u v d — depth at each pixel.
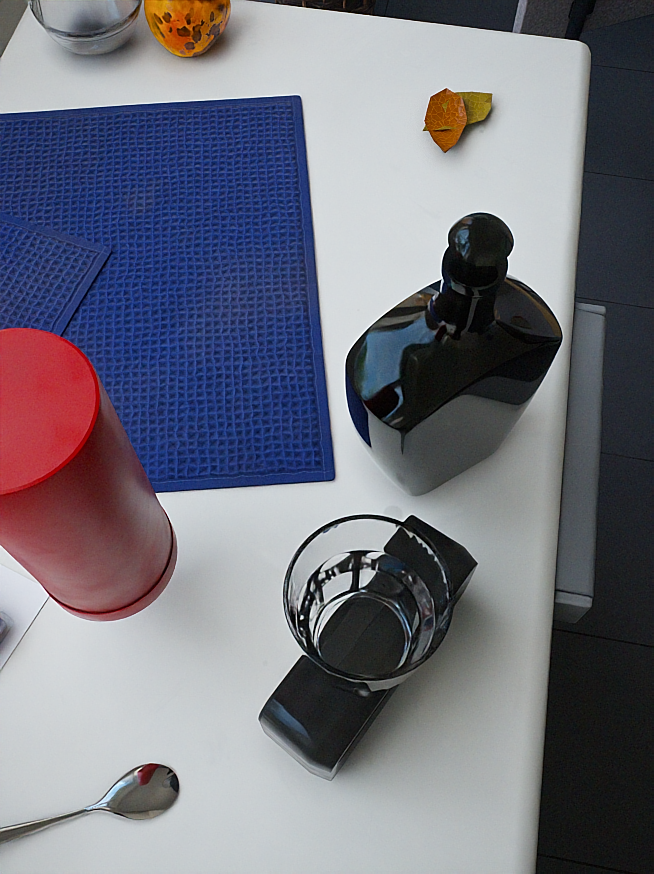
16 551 0.393
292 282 0.668
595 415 0.634
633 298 1.746
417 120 0.750
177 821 0.497
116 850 0.490
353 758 0.512
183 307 0.658
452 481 0.593
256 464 0.597
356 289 0.668
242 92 0.766
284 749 0.491
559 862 1.281
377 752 0.513
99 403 0.348
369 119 0.750
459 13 2.143
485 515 0.582
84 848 0.490
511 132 0.743
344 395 0.625
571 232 0.695
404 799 0.501
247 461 0.598
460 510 0.583
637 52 2.075
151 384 0.627
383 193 0.712
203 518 0.582
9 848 0.491
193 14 0.740
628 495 1.550
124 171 0.721
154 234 0.690
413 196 0.710
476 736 0.517
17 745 0.516
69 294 0.661
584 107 0.762
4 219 0.695
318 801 0.501
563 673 1.407
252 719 0.522
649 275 1.773
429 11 2.147
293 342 0.643
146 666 0.537
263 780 0.506
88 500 0.366
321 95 0.764
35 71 0.780
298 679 0.459
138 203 0.705
